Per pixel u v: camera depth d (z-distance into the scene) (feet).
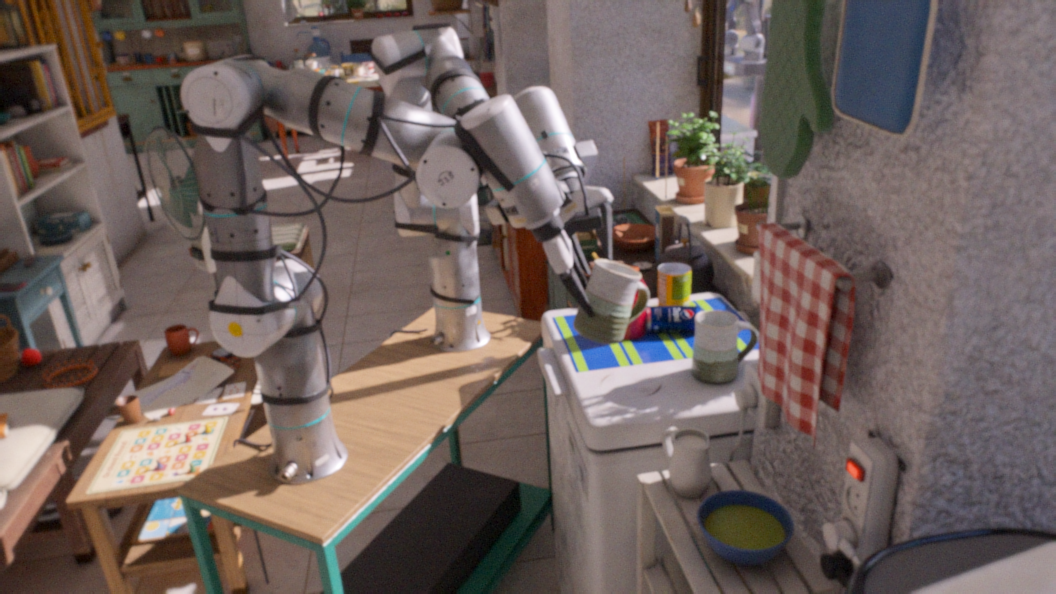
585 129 8.960
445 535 6.789
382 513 8.400
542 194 3.974
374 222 18.274
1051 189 2.637
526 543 7.260
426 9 28.794
